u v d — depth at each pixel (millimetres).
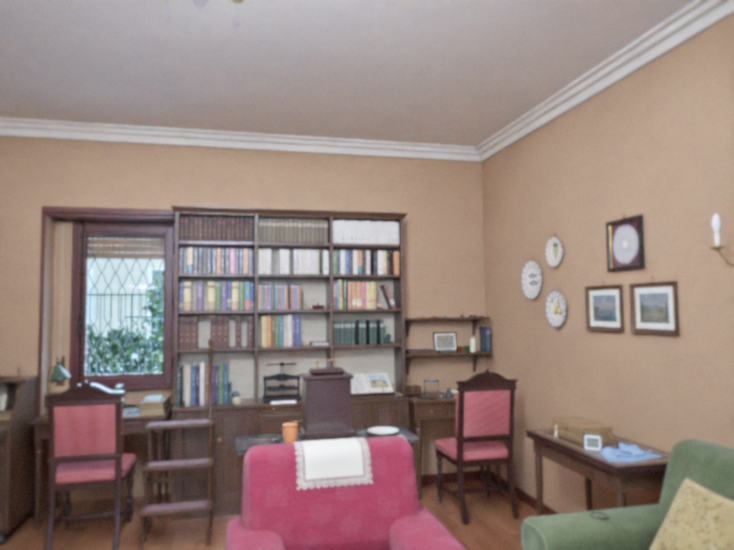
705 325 2745
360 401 4442
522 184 4481
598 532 2369
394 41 3072
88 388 3629
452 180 5133
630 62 3232
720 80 2668
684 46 2882
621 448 2941
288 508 2406
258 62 3317
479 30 2959
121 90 3719
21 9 2711
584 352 3683
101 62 3297
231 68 3396
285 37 3015
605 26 2930
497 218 4900
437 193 5091
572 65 3400
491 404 4098
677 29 2855
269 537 2289
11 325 4233
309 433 2793
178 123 4386
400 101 3964
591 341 3613
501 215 4828
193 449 4146
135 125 4424
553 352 4038
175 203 4561
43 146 4360
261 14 2778
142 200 4504
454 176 5140
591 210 3620
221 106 4029
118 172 4475
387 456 2575
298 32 2962
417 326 4970
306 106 4045
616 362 3377
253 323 4415
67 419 3612
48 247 4392
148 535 3833
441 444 4347
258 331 4630
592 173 3612
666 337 2990
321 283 4776
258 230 4468
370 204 4939
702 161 2767
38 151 4350
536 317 4265
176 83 3613
